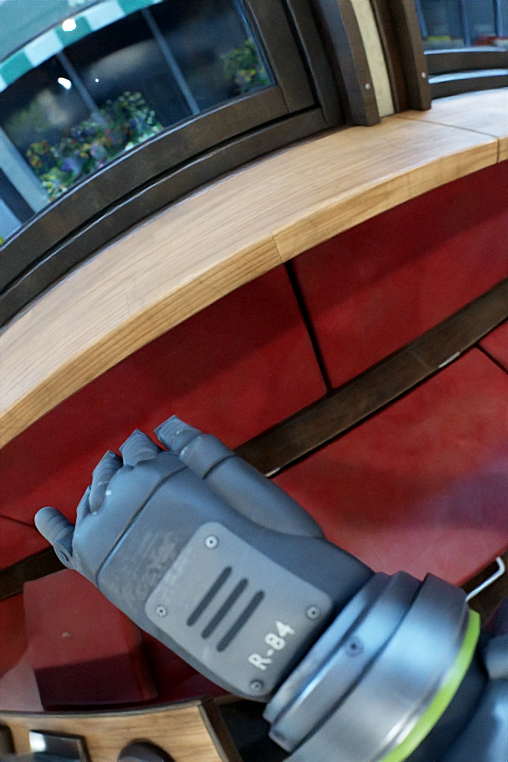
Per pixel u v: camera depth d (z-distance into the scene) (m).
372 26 0.214
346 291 0.423
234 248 0.203
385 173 0.203
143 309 0.203
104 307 0.225
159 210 0.322
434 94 0.315
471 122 0.232
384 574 0.072
